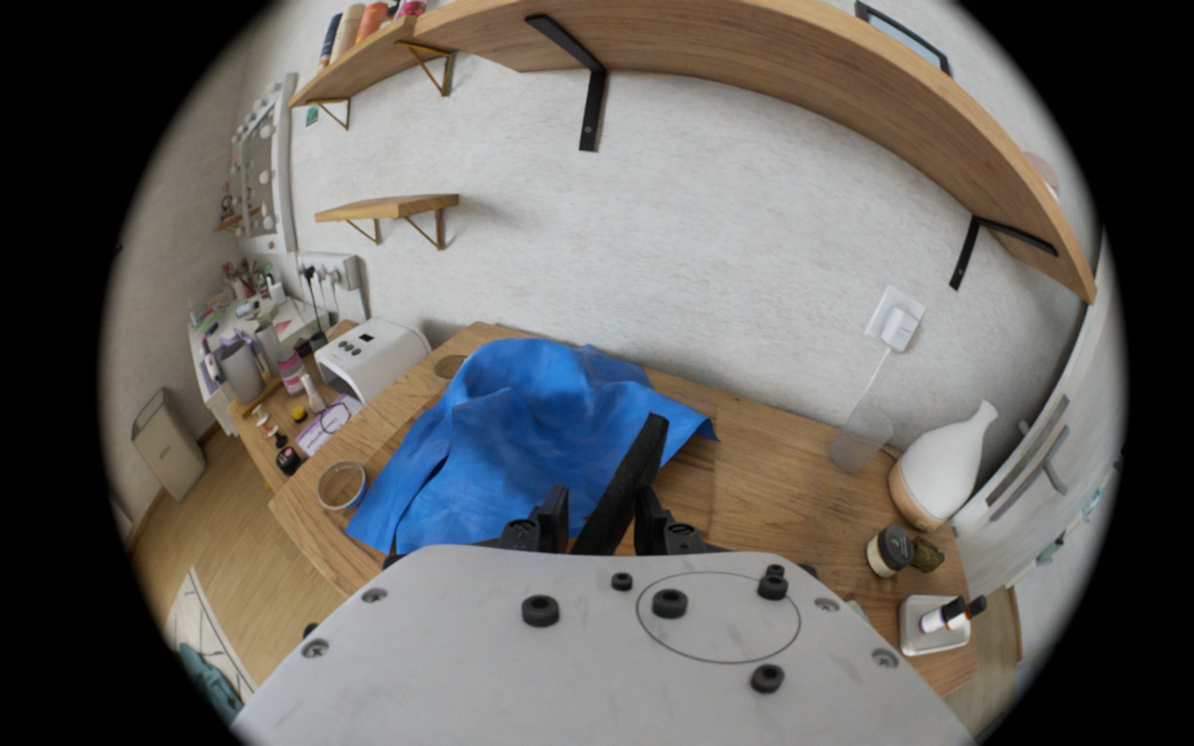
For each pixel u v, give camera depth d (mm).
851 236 286
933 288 266
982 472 355
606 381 373
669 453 293
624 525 163
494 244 440
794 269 339
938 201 200
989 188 95
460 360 409
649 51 186
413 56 219
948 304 264
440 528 200
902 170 206
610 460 307
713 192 319
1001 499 193
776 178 283
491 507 215
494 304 507
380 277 550
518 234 421
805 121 227
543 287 462
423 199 336
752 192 303
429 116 323
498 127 325
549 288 460
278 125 284
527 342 351
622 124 296
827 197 272
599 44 181
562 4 106
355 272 545
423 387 356
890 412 392
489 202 400
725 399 435
